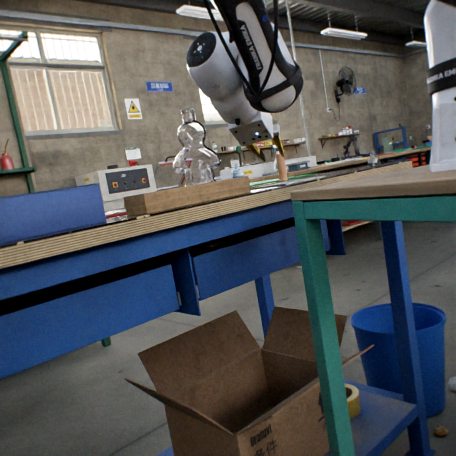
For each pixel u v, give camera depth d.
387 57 11.757
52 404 1.964
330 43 10.100
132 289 0.722
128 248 0.638
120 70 6.622
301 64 9.406
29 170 2.871
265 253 0.927
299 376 1.194
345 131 10.147
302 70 9.423
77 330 0.661
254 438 0.906
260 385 1.283
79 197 0.620
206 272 0.823
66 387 2.123
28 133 5.842
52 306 0.638
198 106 7.573
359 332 1.437
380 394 1.286
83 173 6.214
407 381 1.204
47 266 0.563
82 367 2.348
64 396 2.026
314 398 1.036
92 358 2.457
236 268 0.873
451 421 1.362
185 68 7.410
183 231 0.702
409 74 12.263
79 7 6.225
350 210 0.604
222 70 0.810
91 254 0.602
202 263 0.817
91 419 1.767
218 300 3.202
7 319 0.598
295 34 9.296
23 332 0.611
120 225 0.598
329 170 4.828
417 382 1.198
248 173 4.121
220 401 1.184
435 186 0.467
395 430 1.117
